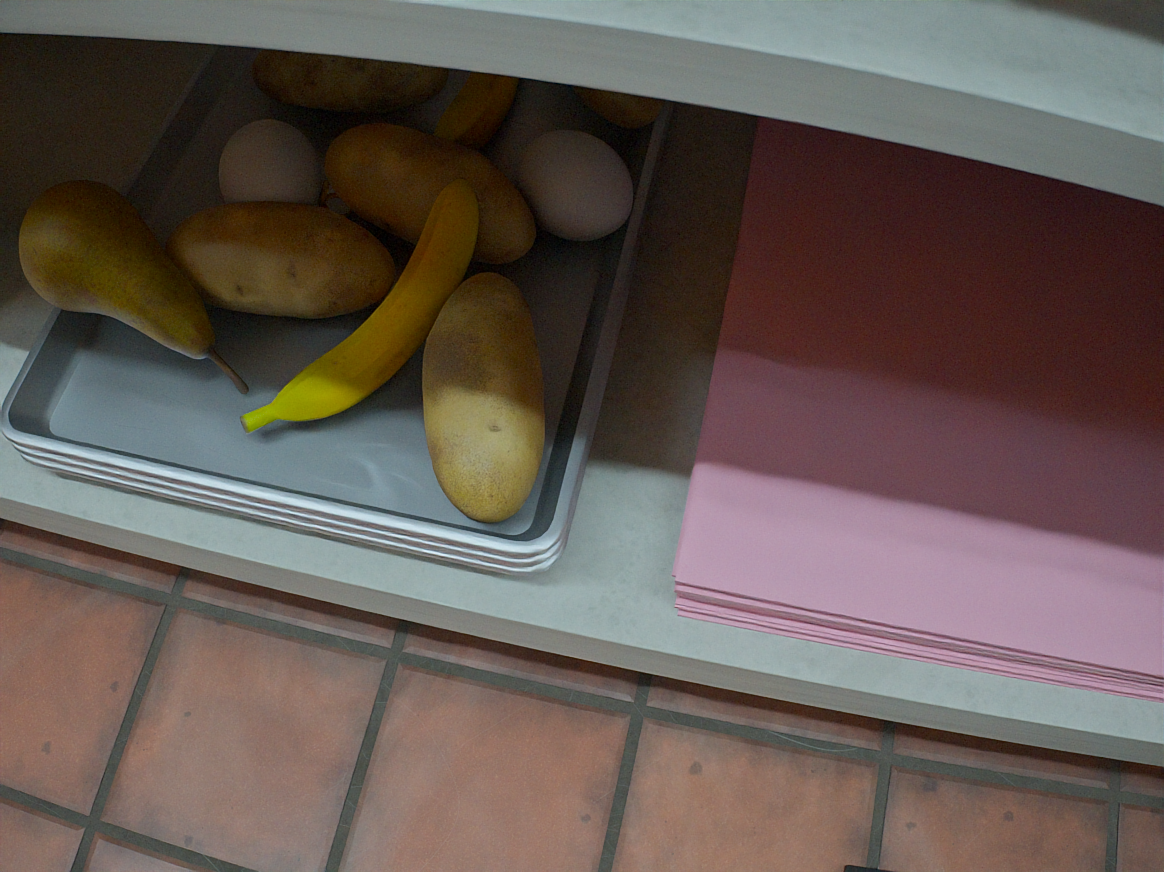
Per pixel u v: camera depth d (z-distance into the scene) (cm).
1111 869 59.8
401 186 58.2
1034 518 52.9
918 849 60.8
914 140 22.9
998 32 22.3
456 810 62.3
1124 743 51.8
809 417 55.9
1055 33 22.4
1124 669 48.9
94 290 54.6
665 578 55.7
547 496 55.0
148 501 57.9
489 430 50.4
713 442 55.2
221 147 68.1
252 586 69.4
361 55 24.4
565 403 58.0
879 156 65.5
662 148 67.6
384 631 67.9
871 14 22.4
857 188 64.1
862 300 59.7
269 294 56.6
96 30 25.1
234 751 63.9
